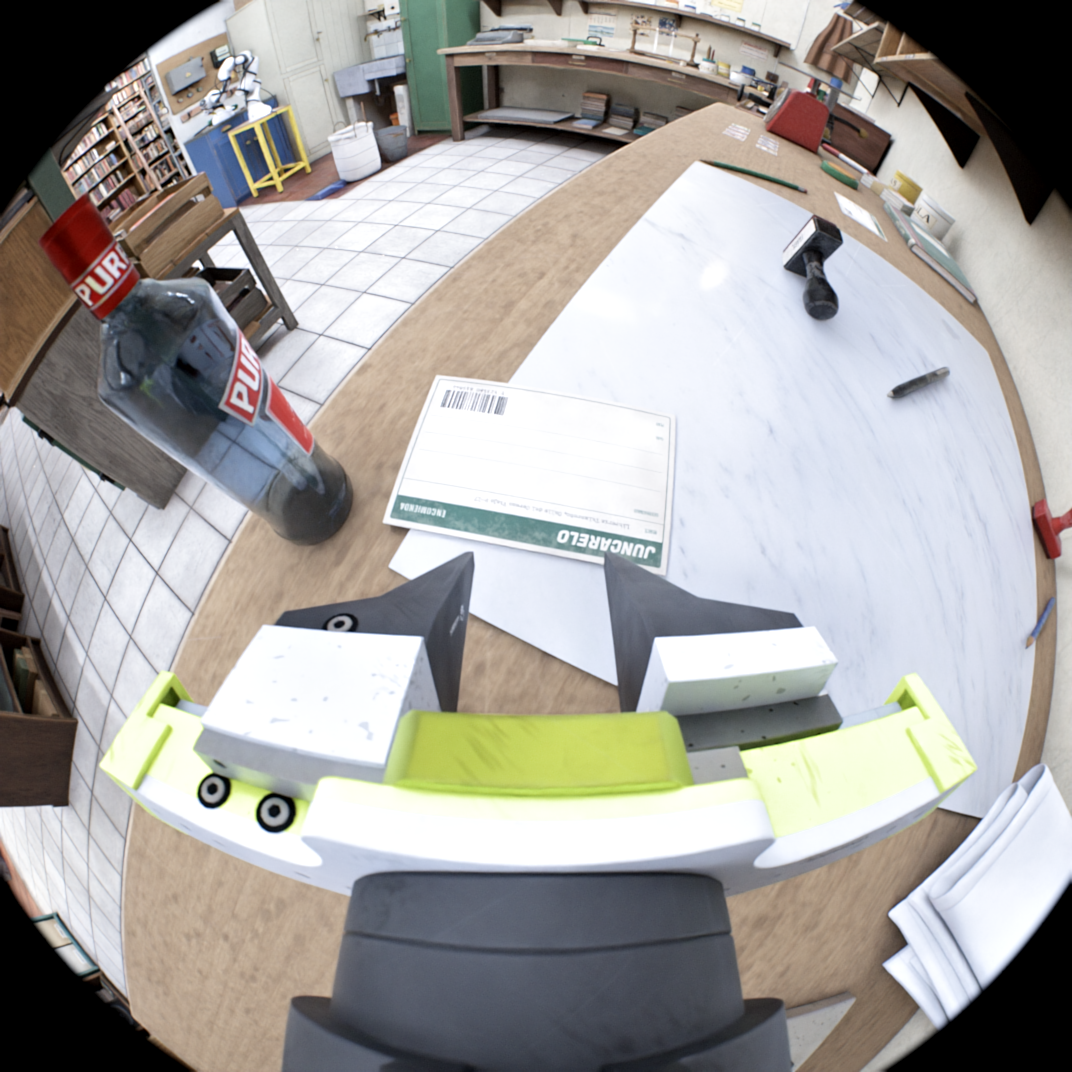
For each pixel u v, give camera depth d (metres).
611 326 0.196
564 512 0.161
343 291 1.457
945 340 0.235
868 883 0.109
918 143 0.368
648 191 0.263
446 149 2.064
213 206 0.709
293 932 0.102
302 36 0.901
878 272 0.258
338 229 1.658
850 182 0.369
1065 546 0.155
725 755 0.052
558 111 1.956
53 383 0.485
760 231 0.250
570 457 0.168
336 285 1.474
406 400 0.181
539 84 1.820
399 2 0.831
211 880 0.105
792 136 0.431
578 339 0.192
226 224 0.793
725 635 0.073
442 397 0.177
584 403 0.177
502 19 1.196
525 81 1.814
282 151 1.919
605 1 0.845
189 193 0.591
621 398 0.181
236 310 1.101
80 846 0.606
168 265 0.698
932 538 0.165
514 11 1.104
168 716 0.060
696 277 0.216
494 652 0.148
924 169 0.388
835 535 0.163
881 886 0.107
